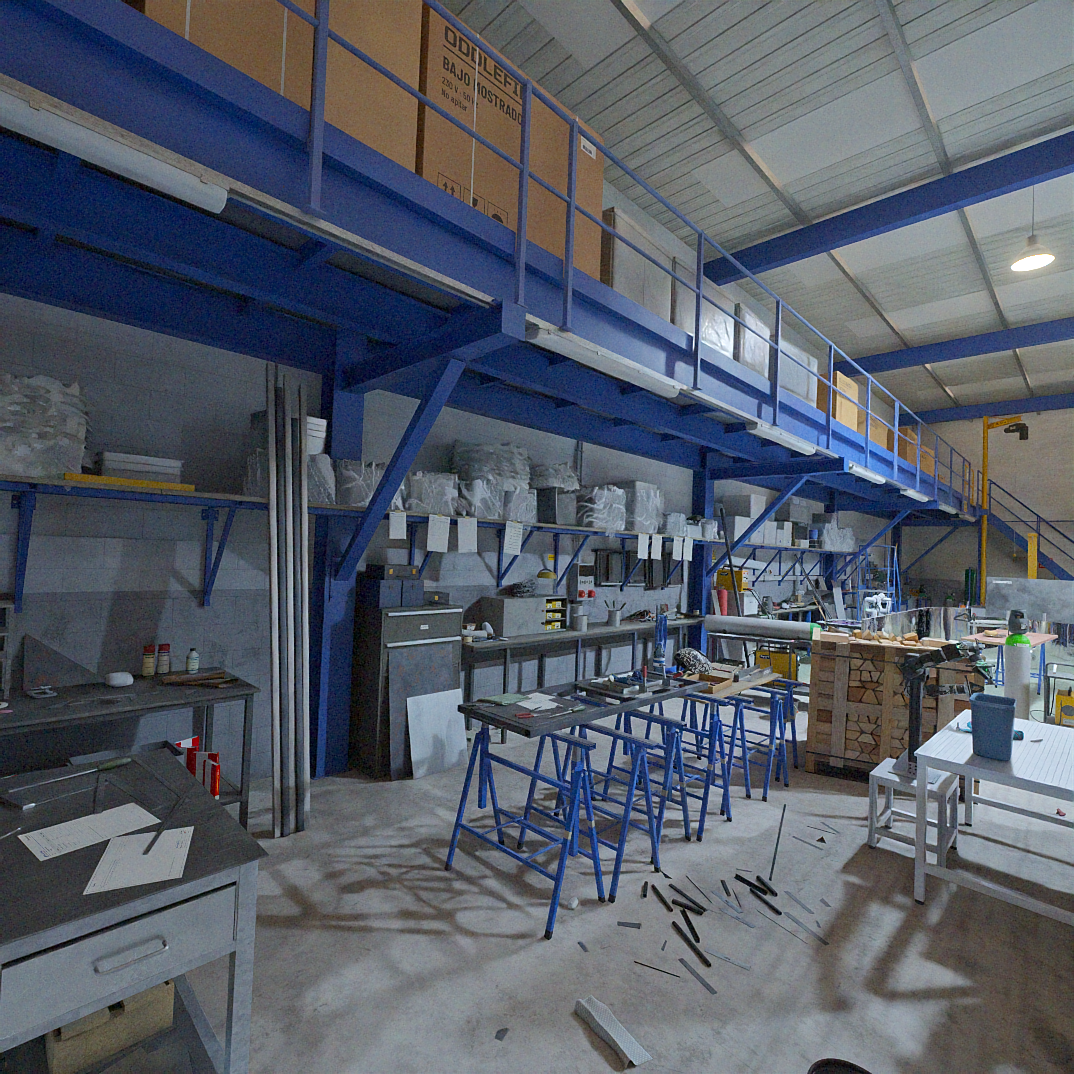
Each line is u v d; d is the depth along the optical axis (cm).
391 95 283.7
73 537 354.9
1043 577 1672.7
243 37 234.4
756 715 669.6
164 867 154.1
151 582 384.3
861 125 620.2
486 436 592.5
